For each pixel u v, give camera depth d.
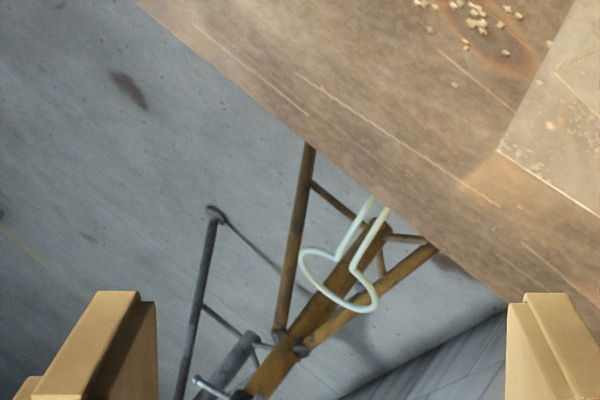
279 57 0.723
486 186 0.695
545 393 0.134
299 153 2.829
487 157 0.673
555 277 0.725
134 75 3.035
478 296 2.835
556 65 0.563
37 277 4.957
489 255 0.752
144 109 3.150
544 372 0.136
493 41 0.594
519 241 0.719
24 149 3.910
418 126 0.690
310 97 0.737
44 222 4.357
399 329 3.237
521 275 0.747
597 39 0.534
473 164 0.686
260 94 0.770
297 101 0.750
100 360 0.136
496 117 0.640
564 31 0.543
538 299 0.157
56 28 3.098
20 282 5.173
